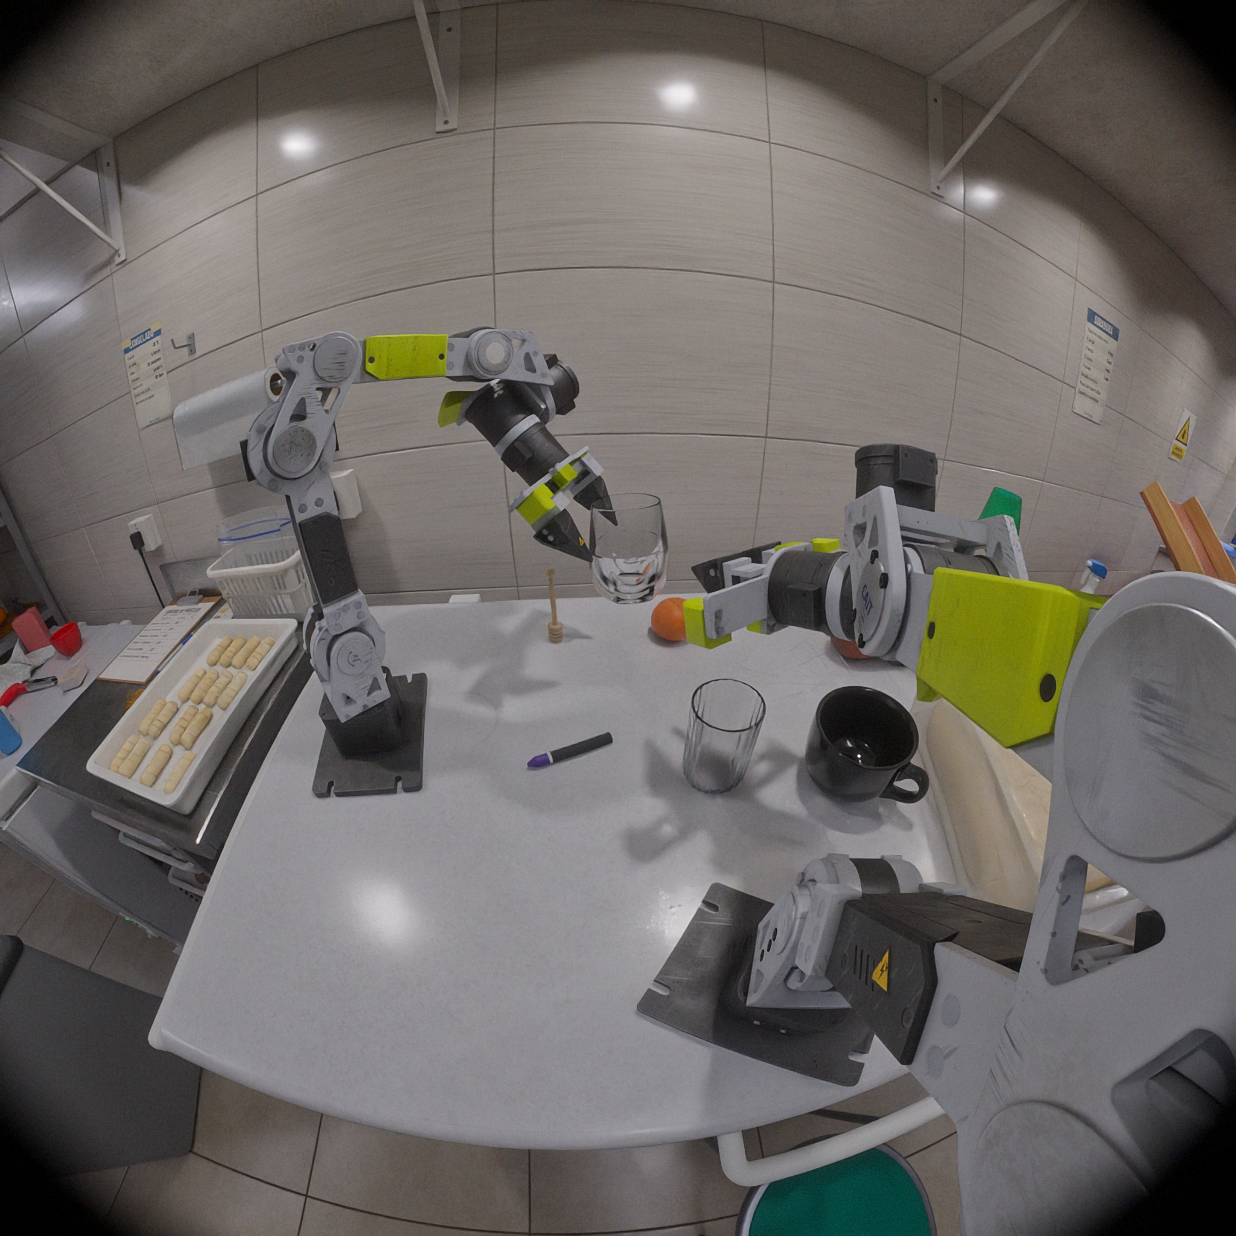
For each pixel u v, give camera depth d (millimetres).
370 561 803
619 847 356
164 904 554
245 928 230
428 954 256
